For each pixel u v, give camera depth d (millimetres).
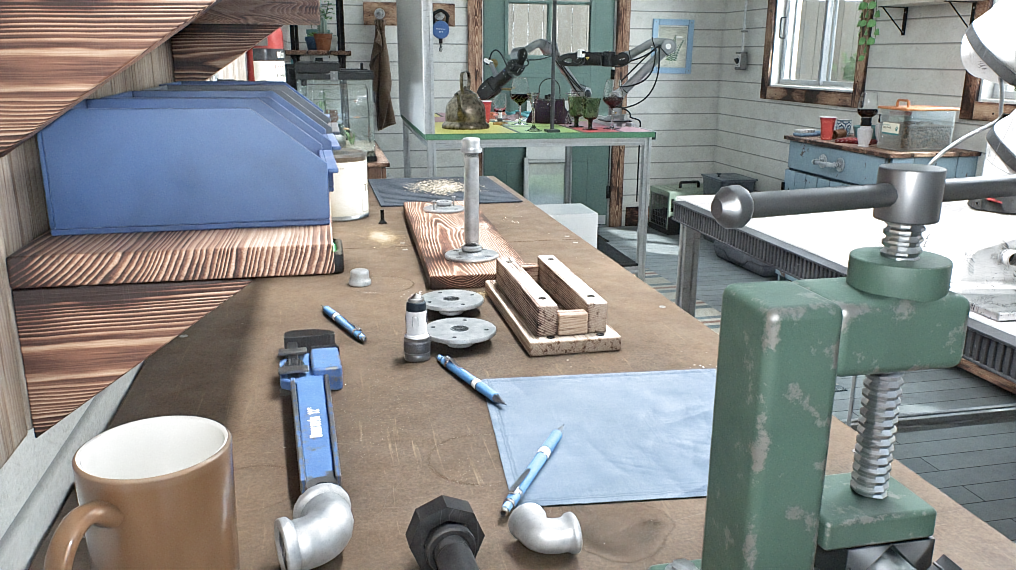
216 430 476
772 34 5103
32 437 531
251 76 2040
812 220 1721
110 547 424
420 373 811
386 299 1055
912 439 2657
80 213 498
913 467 2475
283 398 750
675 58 5713
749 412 368
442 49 5300
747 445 372
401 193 1836
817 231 1612
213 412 719
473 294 1018
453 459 639
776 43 5112
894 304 361
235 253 471
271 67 2032
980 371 3054
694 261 2014
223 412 720
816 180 3982
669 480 607
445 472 619
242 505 572
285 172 521
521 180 5709
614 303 1046
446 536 477
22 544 505
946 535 543
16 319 457
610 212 5892
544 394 760
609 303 1046
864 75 4258
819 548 416
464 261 1164
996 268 1162
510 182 5695
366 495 586
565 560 512
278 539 500
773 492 371
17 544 497
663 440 671
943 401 2953
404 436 677
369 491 591
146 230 510
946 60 3712
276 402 741
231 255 471
